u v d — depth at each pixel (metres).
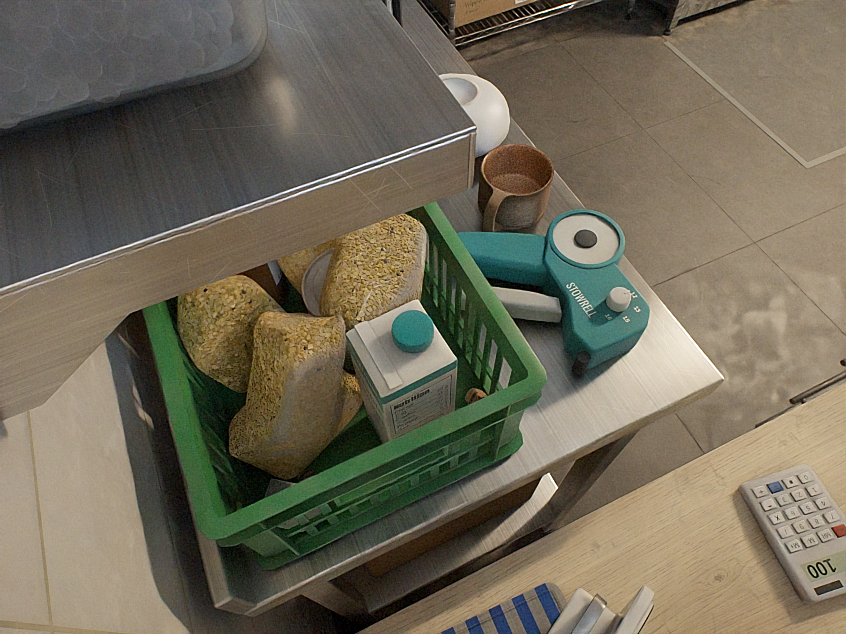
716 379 0.664
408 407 0.489
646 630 0.667
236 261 0.198
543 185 0.795
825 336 1.698
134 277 0.184
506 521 1.261
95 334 0.295
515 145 0.778
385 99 0.204
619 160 2.090
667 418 1.581
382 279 0.526
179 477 0.593
